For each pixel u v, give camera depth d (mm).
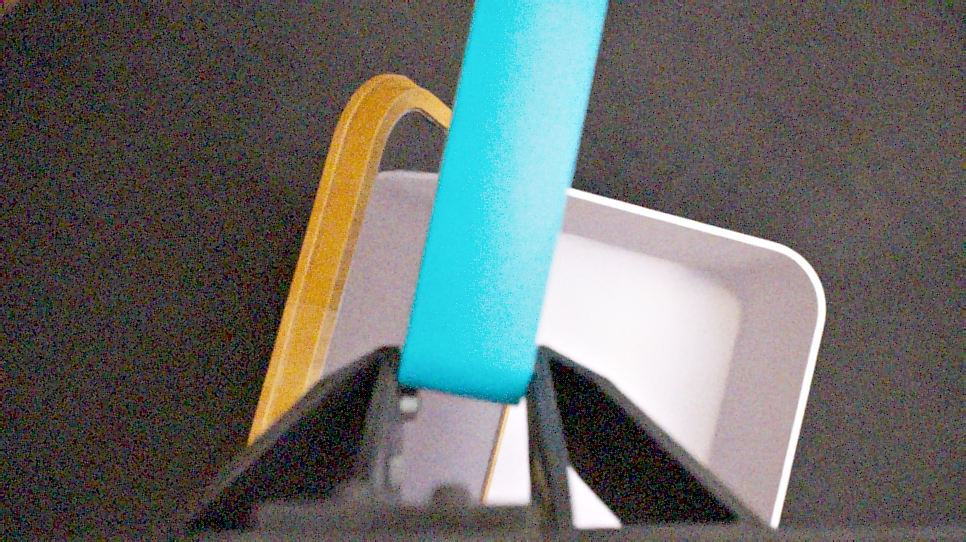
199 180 452
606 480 126
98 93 452
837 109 472
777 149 469
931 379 464
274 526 67
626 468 120
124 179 450
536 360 125
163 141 452
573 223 424
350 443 128
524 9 121
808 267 371
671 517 114
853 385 462
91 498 438
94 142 450
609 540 63
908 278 467
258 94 456
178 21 457
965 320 467
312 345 229
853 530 64
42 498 437
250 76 457
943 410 463
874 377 463
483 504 69
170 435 442
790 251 371
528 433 130
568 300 454
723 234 370
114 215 448
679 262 454
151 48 455
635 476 118
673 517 114
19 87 450
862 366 463
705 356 456
